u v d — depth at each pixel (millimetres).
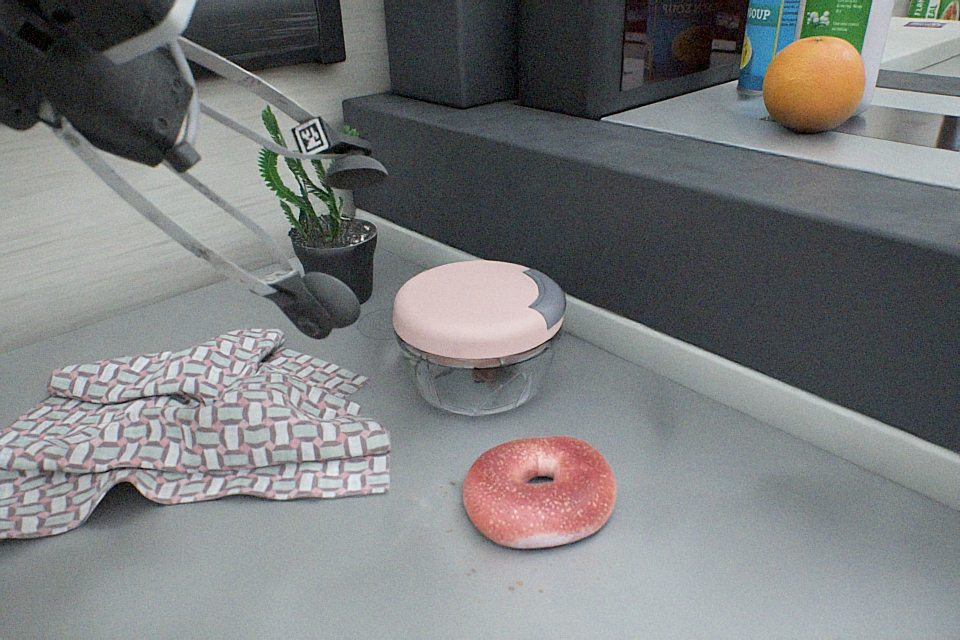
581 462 434
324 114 773
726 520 421
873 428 447
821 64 544
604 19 623
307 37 700
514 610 369
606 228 549
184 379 522
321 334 401
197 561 403
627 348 577
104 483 447
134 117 322
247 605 376
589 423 507
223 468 463
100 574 397
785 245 447
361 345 610
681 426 501
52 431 511
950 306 389
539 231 604
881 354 427
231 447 457
